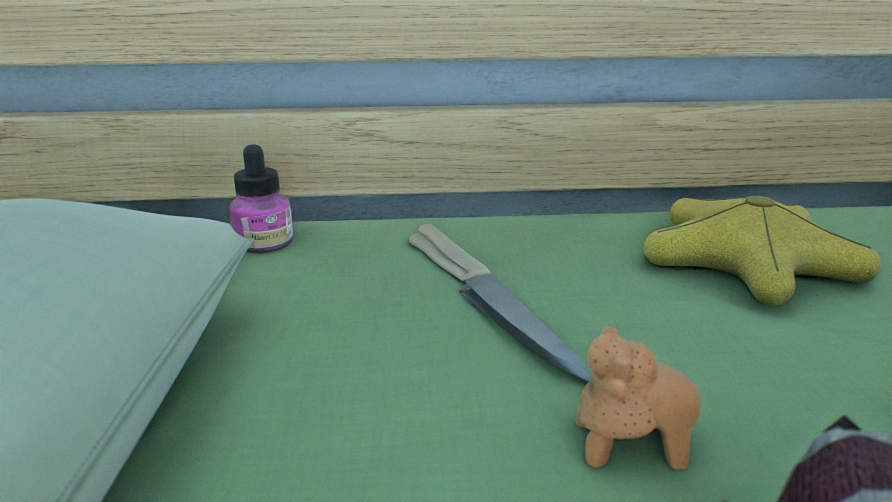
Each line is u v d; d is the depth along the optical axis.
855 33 0.637
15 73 0.656
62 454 0.243
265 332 0.447
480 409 0.371
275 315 0.468
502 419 0.363
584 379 0.391
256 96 0.681
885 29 0.638
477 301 0.479
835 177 0.695
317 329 0.451
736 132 0.668
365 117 0.637
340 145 0.646
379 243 0.585
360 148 0.649
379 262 0.549
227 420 0.363
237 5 0.590
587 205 0.754
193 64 0.664
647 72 0.698
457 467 0.329
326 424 0.360
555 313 0.470
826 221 0.631
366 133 0.643
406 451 0.340
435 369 0.407
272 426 0.358
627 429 0.319
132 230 0.365
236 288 0.506
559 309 0.476
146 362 0.308
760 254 0.480
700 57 0.638
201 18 0.592
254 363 0.414
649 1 0.613
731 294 0.496
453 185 0.670
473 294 0.489
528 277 0.523
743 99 0.717
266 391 0.387
